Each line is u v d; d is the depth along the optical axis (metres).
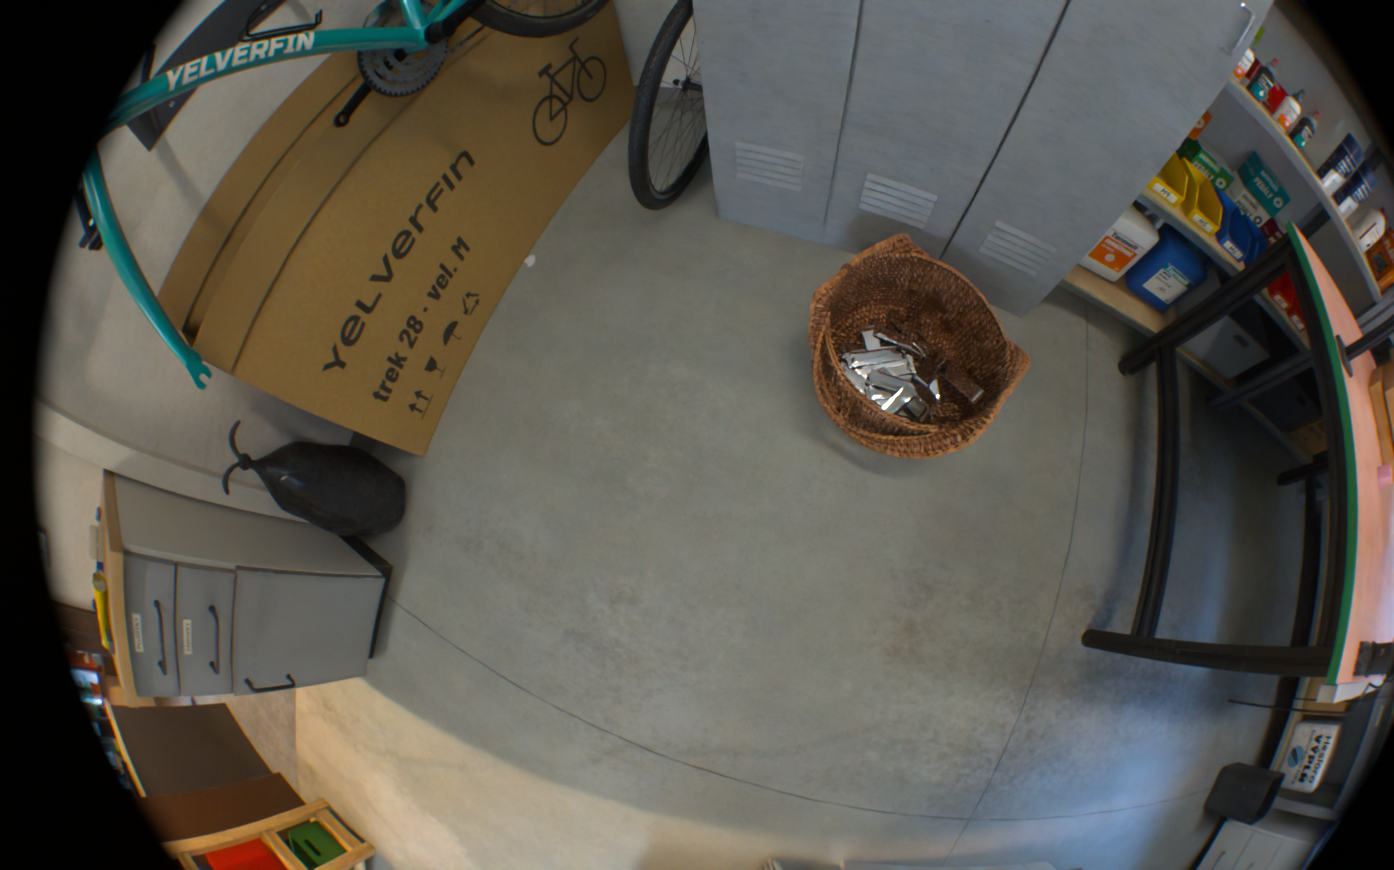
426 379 0.934
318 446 0.681
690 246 1.133
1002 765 0.755
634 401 1.020
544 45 0.769
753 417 1.001
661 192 1.010
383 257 0.673
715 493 0.959
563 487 0.972
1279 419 0.757
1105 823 0.640
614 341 1.063
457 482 0.981
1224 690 0.696
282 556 0.553
